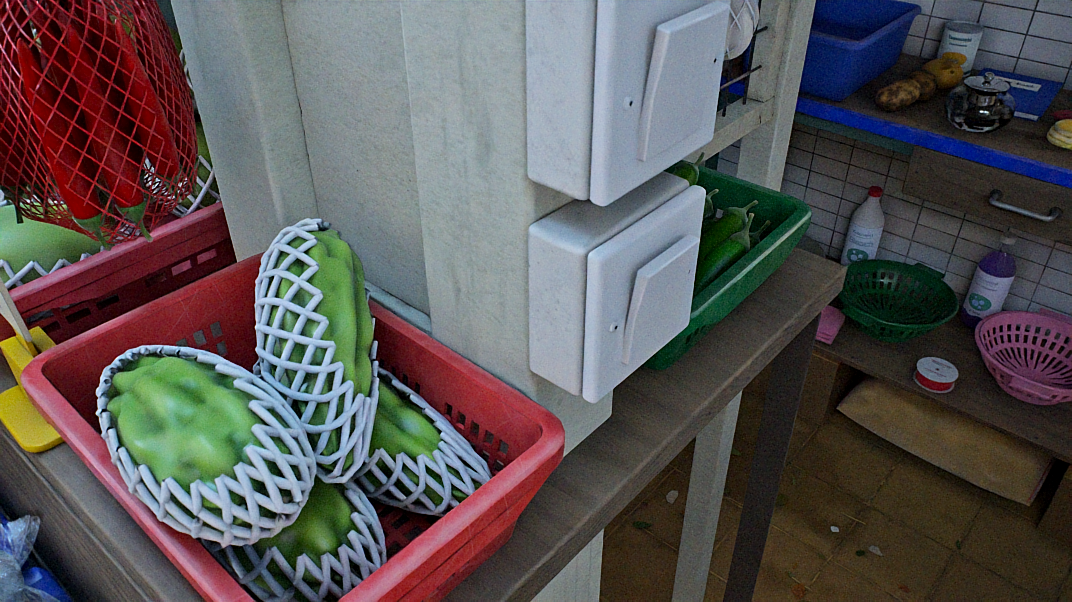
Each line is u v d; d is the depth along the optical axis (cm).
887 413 203.7
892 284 209.8
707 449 117.8
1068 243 148.9
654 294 39.0
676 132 35.3
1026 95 168.6
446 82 37.6
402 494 43.6
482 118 37.1
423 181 42.2
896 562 181.2
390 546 44.7
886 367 191.3
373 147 48.8
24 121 47.1
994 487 189.8
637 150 34.3
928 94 168.2
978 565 180.5
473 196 40.0
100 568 51.9
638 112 33.2
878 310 206.6
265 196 54.7
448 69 37.1
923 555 182.6
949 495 196.3
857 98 171.8
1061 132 151.6
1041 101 166.0
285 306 42.1
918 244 212.8
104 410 39.8
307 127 52.8
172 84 45.8
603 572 179.5
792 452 207.8
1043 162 147.4
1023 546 184.4
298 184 54.8
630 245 37.0
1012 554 182.7
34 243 56.4
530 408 42.6
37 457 50.5
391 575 34.5
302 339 40.7
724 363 57.0
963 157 154.4
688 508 126.6
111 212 49.7
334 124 50.5
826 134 216.3
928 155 158.5
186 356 43.4
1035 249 194.3
